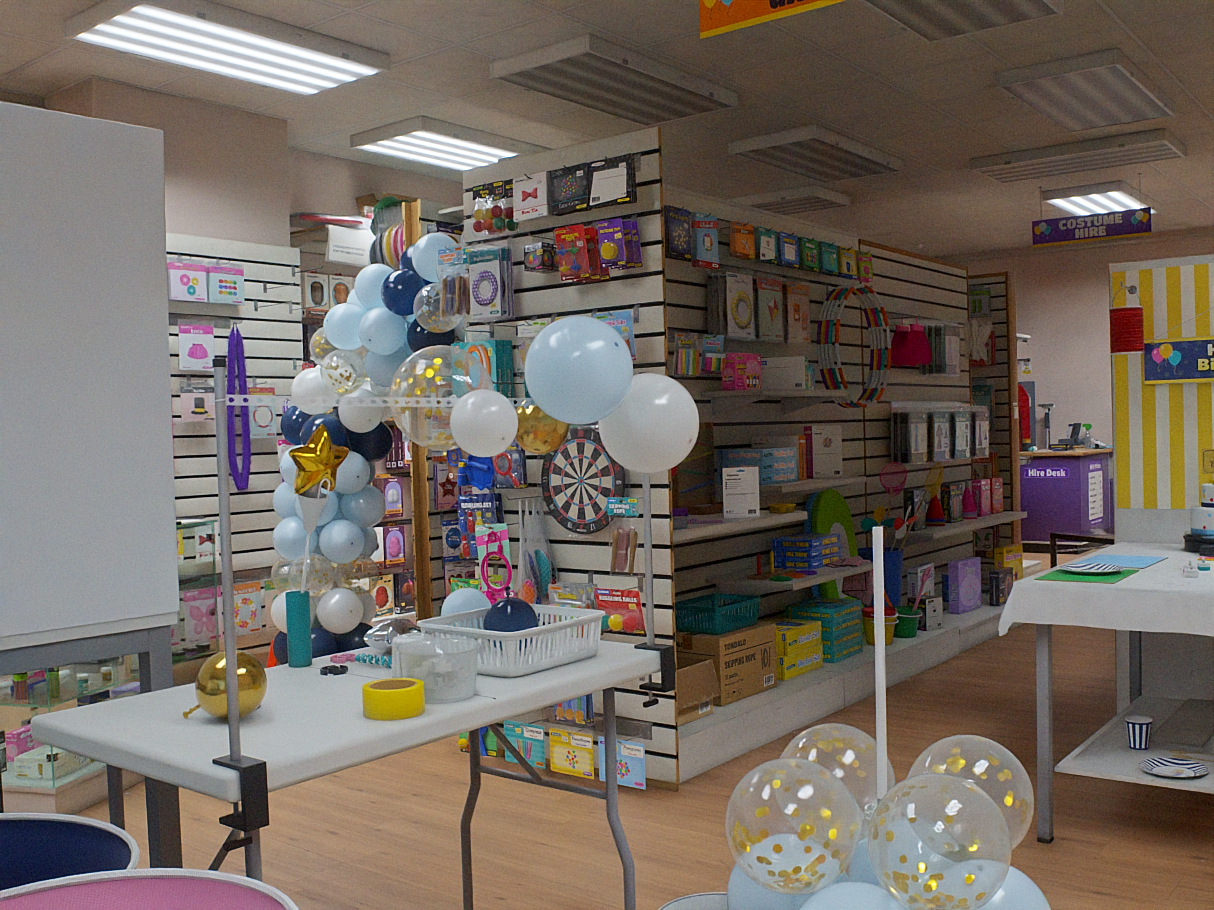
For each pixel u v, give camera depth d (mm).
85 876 1342
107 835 1771
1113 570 3267
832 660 5135
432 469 5691
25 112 2131
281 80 5339
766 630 4644
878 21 4999
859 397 5995
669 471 3832
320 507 2303
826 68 5659
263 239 6148
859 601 5350
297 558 5109
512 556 4266
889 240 11137
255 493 6030
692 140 7038
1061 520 10145
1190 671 4060
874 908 1604
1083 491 10094
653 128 3809
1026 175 7918
